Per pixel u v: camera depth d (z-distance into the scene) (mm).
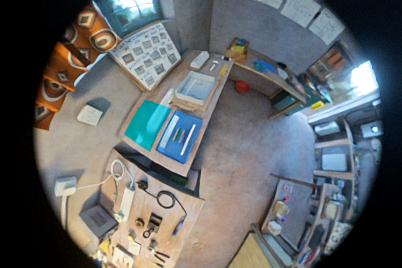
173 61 490
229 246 753
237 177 1159
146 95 492
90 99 191
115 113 349
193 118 460
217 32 863
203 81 530
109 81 248
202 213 957
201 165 1184
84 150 201
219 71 602
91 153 240
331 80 548
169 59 455
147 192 330
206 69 599
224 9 530
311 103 938
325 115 1119
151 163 953
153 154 391
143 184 326
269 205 1014
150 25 240
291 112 1402
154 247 202
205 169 1171
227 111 1469
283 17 372
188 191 477
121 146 453
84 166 199
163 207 316
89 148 227
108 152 351
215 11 576
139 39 241
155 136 415
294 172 1209
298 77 896
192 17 456
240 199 1053
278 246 467
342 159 749
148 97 488
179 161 388
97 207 214
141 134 411
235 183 1130
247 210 993
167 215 307
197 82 523
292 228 807
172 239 257
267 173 1193
